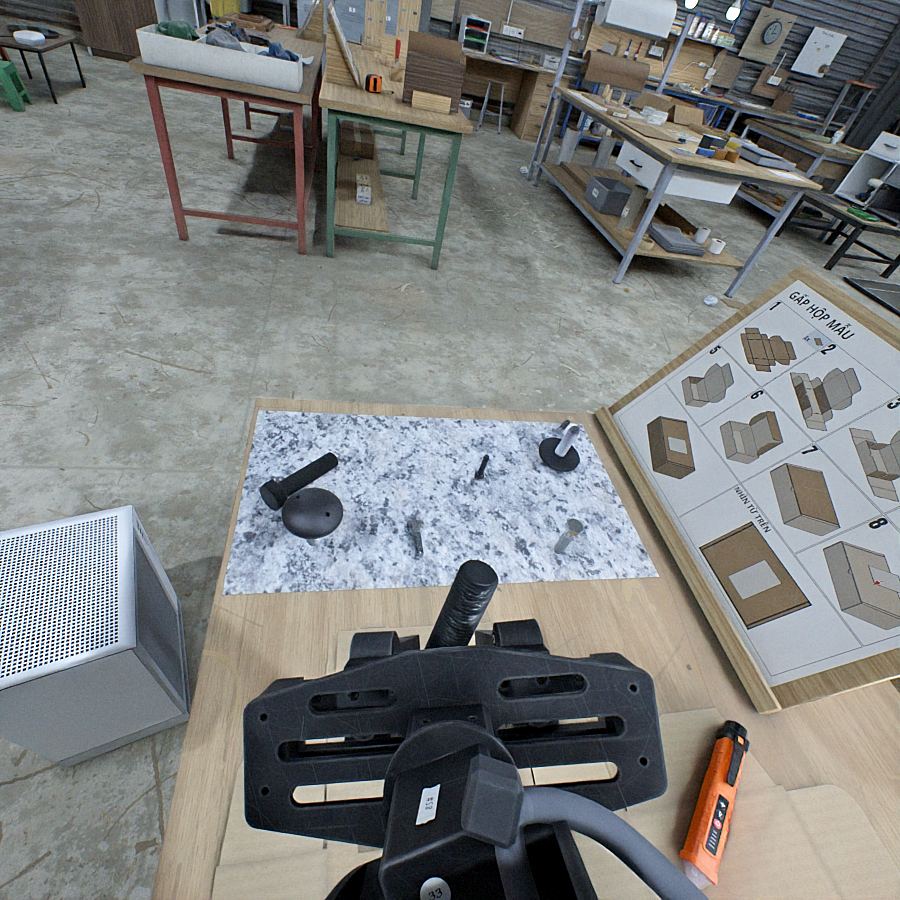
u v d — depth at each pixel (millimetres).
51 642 703
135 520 888
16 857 836
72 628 721
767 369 598
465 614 240
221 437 1612
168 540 1312
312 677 426
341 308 2350
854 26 6290
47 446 1458
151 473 1458
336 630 460
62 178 2818
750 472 568
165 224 2642
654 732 163
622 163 3162
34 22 5202
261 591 473
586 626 512
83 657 696
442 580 518
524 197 4290
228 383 1811
